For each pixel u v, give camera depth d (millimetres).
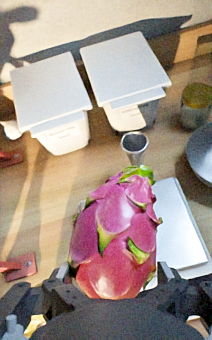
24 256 505
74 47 648
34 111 516
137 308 105
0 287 487
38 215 552
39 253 510
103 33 638
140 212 210
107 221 204
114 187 220
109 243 200
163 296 154
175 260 422
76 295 157
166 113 644
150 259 212
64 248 508
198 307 177
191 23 676
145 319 98
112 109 493
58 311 164
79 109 503
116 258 199
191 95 545
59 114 502
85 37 635
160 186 493
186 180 544
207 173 542
